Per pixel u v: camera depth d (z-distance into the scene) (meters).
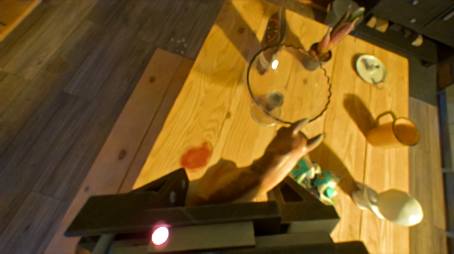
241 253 0.057
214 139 0.483
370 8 1.465
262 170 0.088
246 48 0.589
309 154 0.514
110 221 0.068
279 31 0.431
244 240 0.062
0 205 0.949
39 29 1.267
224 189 0.101
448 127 1.541
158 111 0.785
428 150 1.493
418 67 1.764
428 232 1.282
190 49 1.415
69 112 1.138
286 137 0.094
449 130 1.480
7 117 1.074
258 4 0.656
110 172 0.686
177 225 0.067
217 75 0.542
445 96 1.647
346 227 0.470
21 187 0.986
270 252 0.057
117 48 1.318
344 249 0.056
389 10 1.407
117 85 1.237
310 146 0.093
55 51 1.238
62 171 1.038
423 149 1.488
